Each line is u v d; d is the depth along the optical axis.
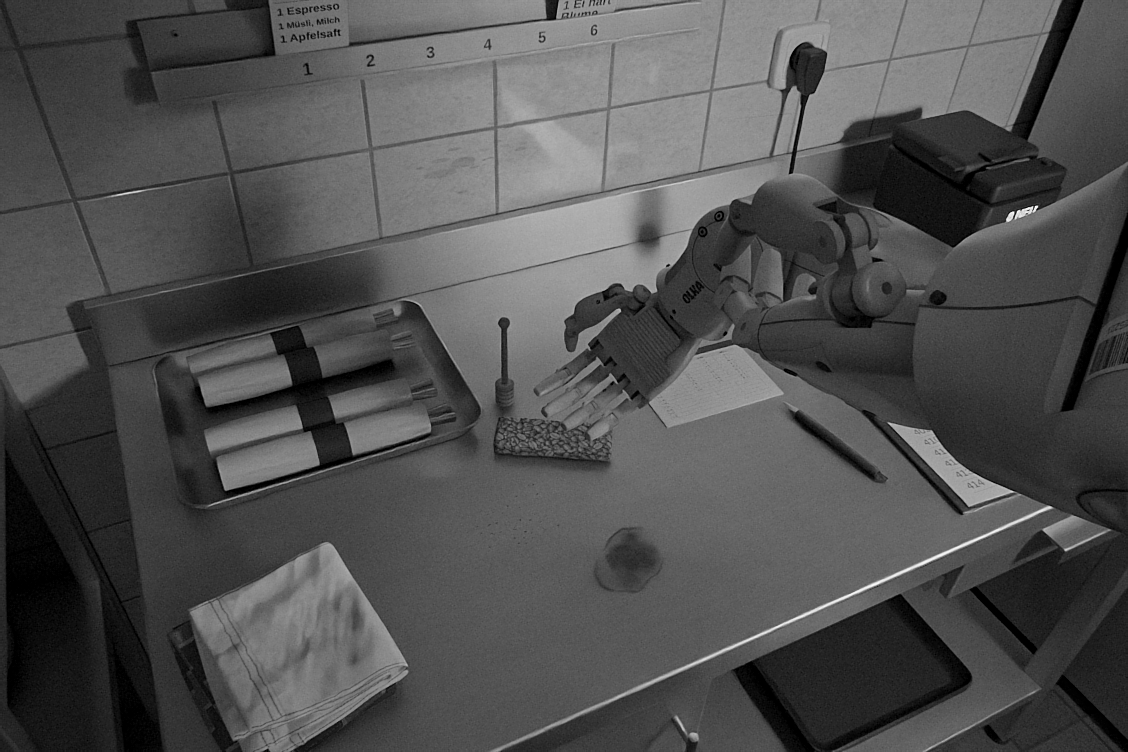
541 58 1.000
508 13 0.939
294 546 0.793
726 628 0.743
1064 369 0.209
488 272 1.124
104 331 0.943
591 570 0.784
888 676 1.427
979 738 1.588
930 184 1.181
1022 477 0.226
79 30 0.784
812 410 0.956
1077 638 1.352
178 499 0.798
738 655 0.743
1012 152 1.144
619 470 0.878
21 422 0.949
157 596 0.748
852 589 0.778
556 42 0.966
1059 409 0.208
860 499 0.860
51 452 1.028
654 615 0.750
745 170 1.214
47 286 0.909
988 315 0.237
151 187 0.896
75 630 1.070
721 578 0.782
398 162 1.000
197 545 0.790
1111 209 0.214
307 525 0.812
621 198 1.147
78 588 1.116
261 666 0.666
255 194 0.948
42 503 1.022
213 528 0.805
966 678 1.417
